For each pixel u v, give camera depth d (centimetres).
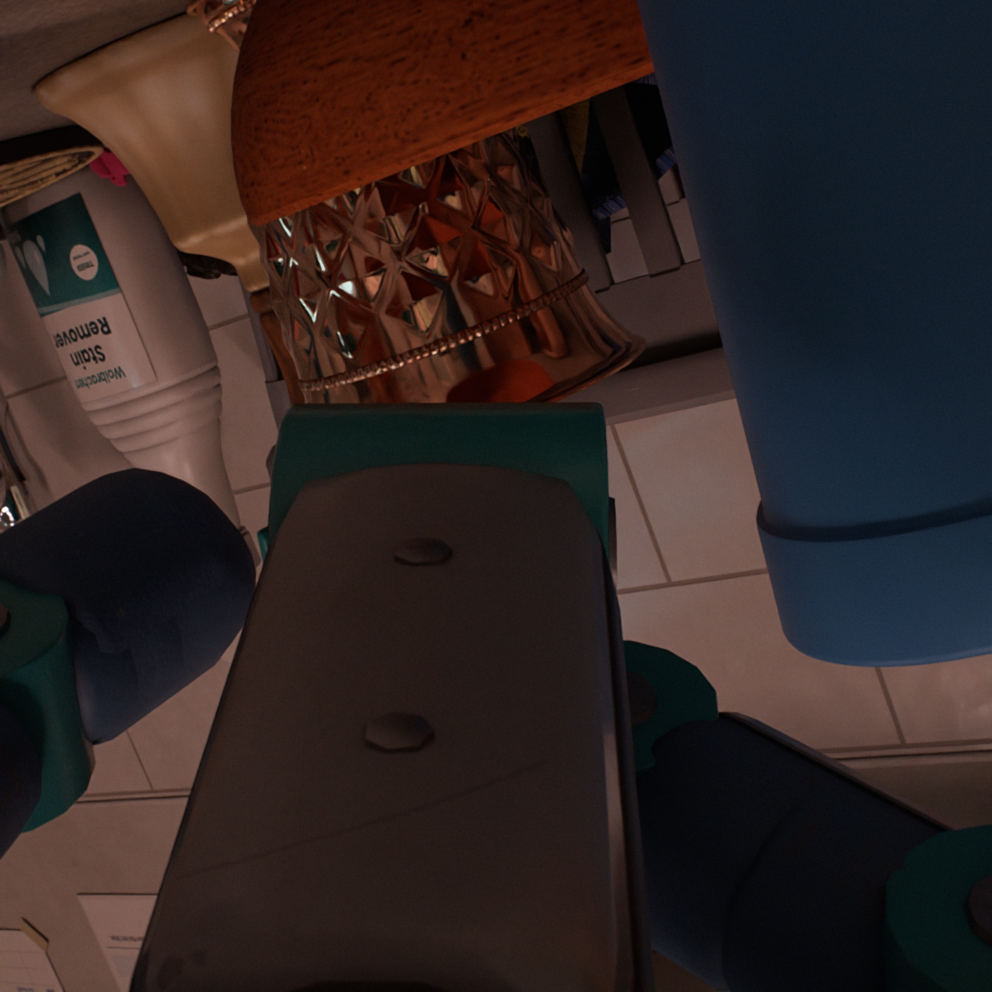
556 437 7.7
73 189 77.1
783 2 11.7
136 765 124.6
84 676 12.1
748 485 84.2
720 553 86.8
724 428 83.8
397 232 37.9
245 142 28.6
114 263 77.6
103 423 82.8
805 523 13.0
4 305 113.3
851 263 12.0
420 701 5.6
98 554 12.4
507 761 5.3
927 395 12.0
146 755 123.4
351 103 26.1
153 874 130.6
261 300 47.0
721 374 44.9
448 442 7.7
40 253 79.9
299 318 39.7
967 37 11.3
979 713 81.4
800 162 12.0
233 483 106.6
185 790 122.2
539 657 5.9
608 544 7.4
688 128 12.9
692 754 10.4
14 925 146.4
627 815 5.6
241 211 45.1
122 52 42.5
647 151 45.4
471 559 6.5
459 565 6.4
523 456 7.6
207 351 80.0
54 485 117.6
